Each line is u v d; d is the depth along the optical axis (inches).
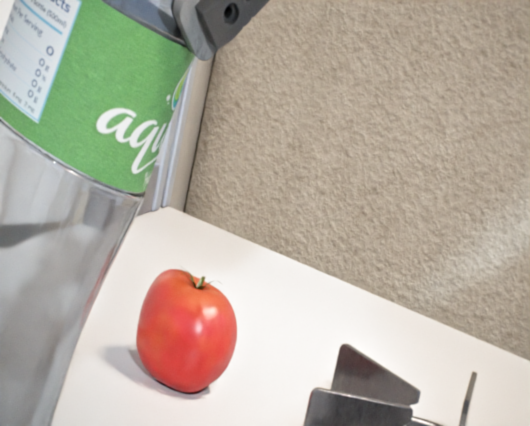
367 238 69.44
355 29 68.57
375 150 68.88
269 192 70.71
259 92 70.34
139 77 18.91
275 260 48.09
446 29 67.26
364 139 68.99
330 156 69.58
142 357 34.26
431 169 68.15
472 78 67.13
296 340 40.88
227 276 44.58
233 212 71.38
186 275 34.62
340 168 69.49
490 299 67.93
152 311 33.82
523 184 66.91
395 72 68.20
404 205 68.72
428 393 40.25
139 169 19.55
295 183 70.26
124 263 42.44
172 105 19.71
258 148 70.65
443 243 68.34
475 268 68.00
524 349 67.68
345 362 35.83
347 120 69.15
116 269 41.66
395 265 69.16
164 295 33.82
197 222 49.43
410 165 68.44
